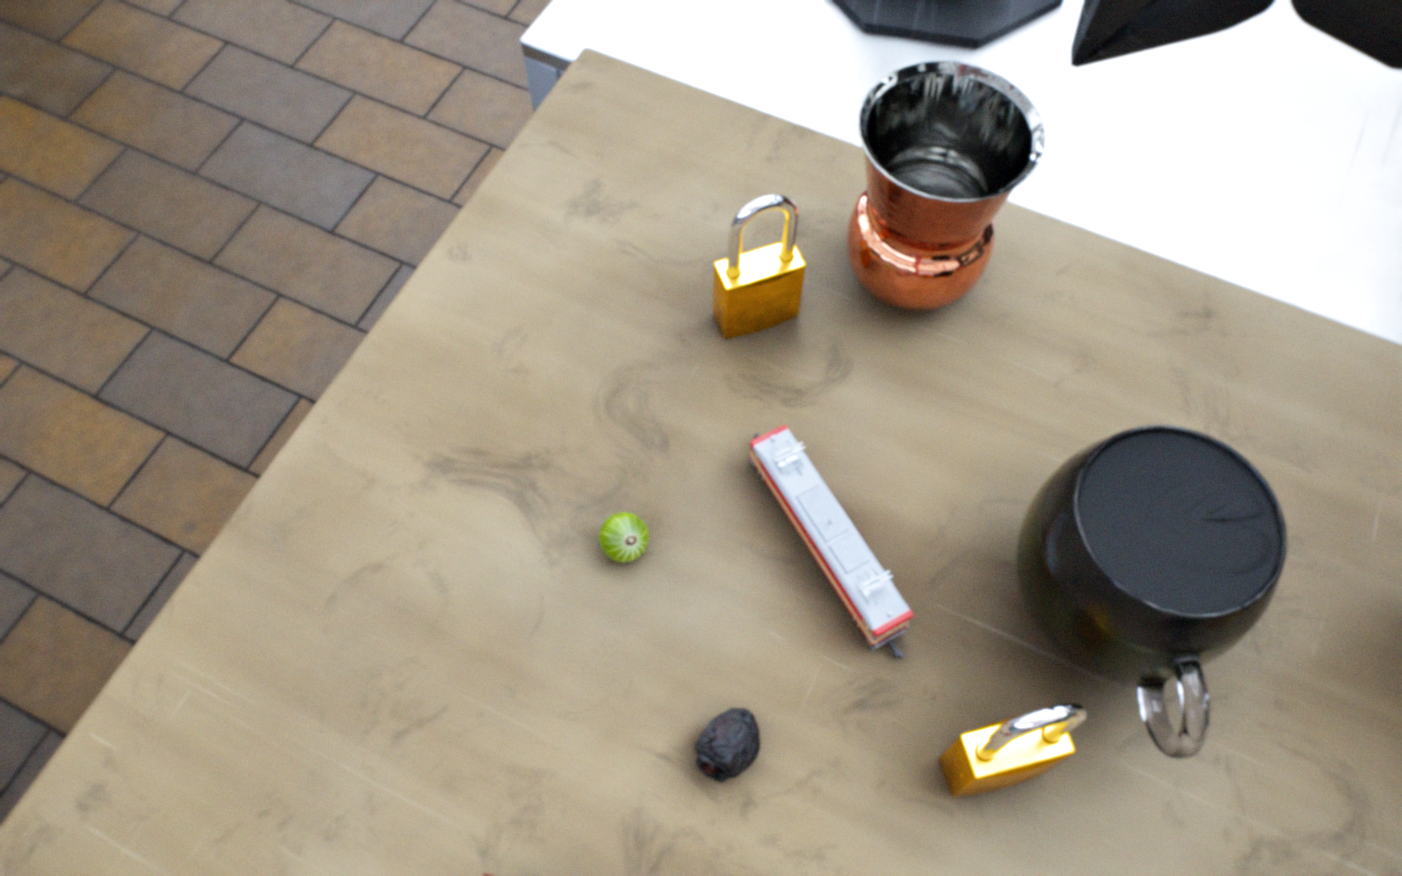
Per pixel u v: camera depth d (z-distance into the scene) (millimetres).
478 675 458
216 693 453
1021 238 568
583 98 610
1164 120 768
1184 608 388
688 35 801
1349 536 493
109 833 427
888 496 499
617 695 455
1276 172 748
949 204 456
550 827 431
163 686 454
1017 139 483
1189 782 442
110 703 451
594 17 809
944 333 540
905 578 481
